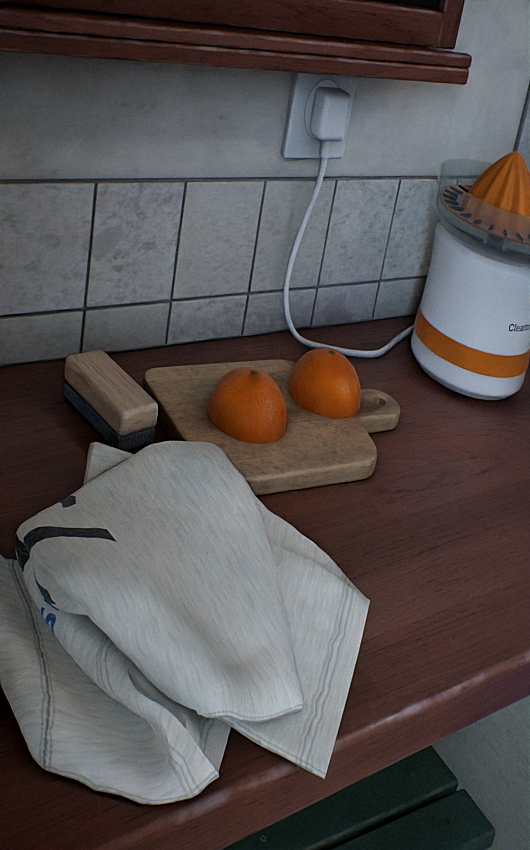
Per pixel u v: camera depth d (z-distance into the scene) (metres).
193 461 0.772
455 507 0.922
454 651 0.759
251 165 1.027
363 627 0.722
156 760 0.600
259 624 0.676
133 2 0.858
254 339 1.101
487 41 1.165
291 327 1.102
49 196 0.896
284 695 0.647
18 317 0.924
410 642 0.756
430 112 1.153
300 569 0.744
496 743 1.385
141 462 0.770
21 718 0.595
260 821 0.636
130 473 0.758
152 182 0.956
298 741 0.644
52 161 0.893
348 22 1.005
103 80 0.893
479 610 0.807
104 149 0.919
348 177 1.110
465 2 1.121
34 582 0.673
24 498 0.786
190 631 0.632
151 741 0.615
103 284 0.965
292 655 0.670
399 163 1.154
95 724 0.606
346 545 0.836
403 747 0.711
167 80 0.932
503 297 1.055
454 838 1.027
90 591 0.629
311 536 0.834
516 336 1.078
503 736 1.373
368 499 0.899
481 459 1.005
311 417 0.956
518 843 1.370
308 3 0.967
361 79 1.072
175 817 0.585
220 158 1.001
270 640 0.669
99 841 0.559
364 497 0.900
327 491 0.894
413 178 1.171
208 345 1.065
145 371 0.989
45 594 0.642
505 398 1.127
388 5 1.029
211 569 0.700
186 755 0.594
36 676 0.613
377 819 1.026
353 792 1.044
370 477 0.929
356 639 0.715
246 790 0.615
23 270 0.908
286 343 1.112
